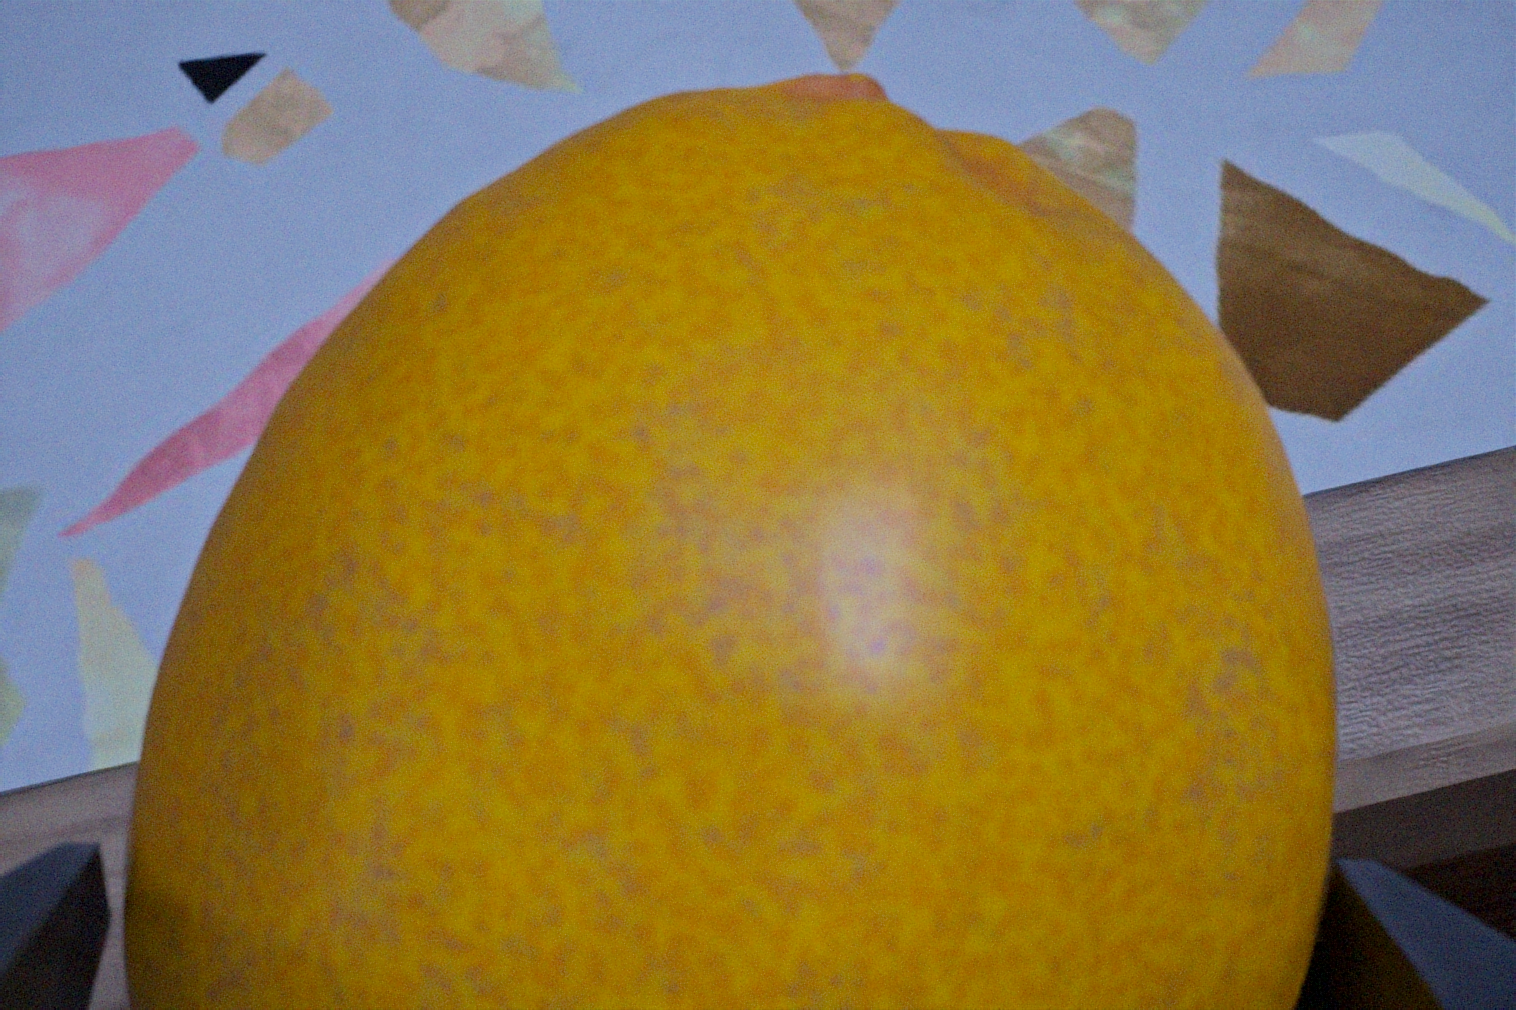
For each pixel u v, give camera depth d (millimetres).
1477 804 254
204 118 294
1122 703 115
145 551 260
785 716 109
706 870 110
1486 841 267
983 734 111
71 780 246
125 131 293
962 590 112
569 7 303
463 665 113
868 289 119
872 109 133
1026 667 112
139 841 132
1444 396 267
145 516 262
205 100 296
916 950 110
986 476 114
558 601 112
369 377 126
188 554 259
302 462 126
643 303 118
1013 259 123
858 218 122
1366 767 244
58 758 246
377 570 117
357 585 117
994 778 111
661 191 124
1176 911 118
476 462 116
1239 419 128
